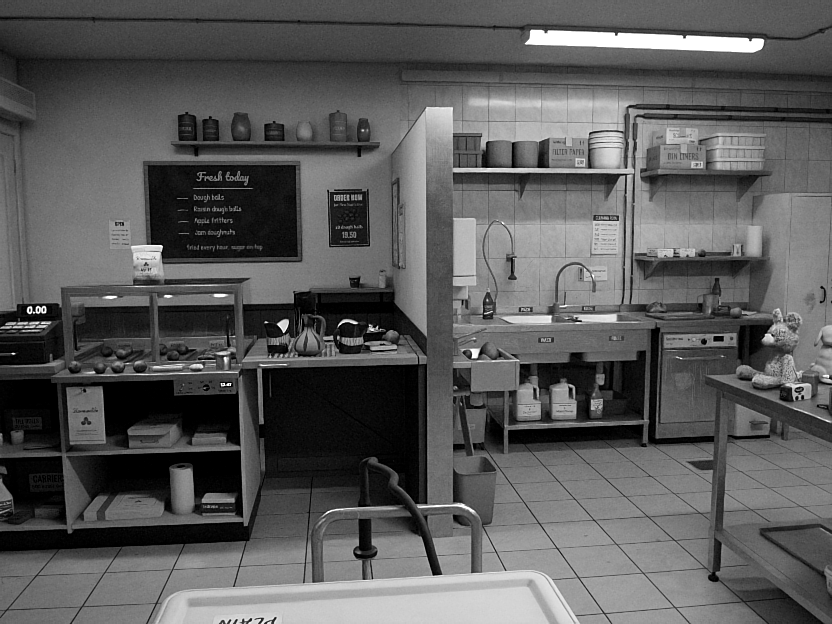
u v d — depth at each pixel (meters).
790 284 5.119
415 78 5.056
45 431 3.579
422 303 3.541
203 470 3.998
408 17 4.011
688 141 5.126
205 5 3.757
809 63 5.062
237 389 3.307
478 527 1.487
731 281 5.546
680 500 3.944
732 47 4.329
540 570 3.135
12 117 4.501
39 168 4.870
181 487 3.418
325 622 1.013
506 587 1.111
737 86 5.335
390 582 1.109
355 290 5.015
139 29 4.170
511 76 5.132
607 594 2.914
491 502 3.626
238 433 3.577
